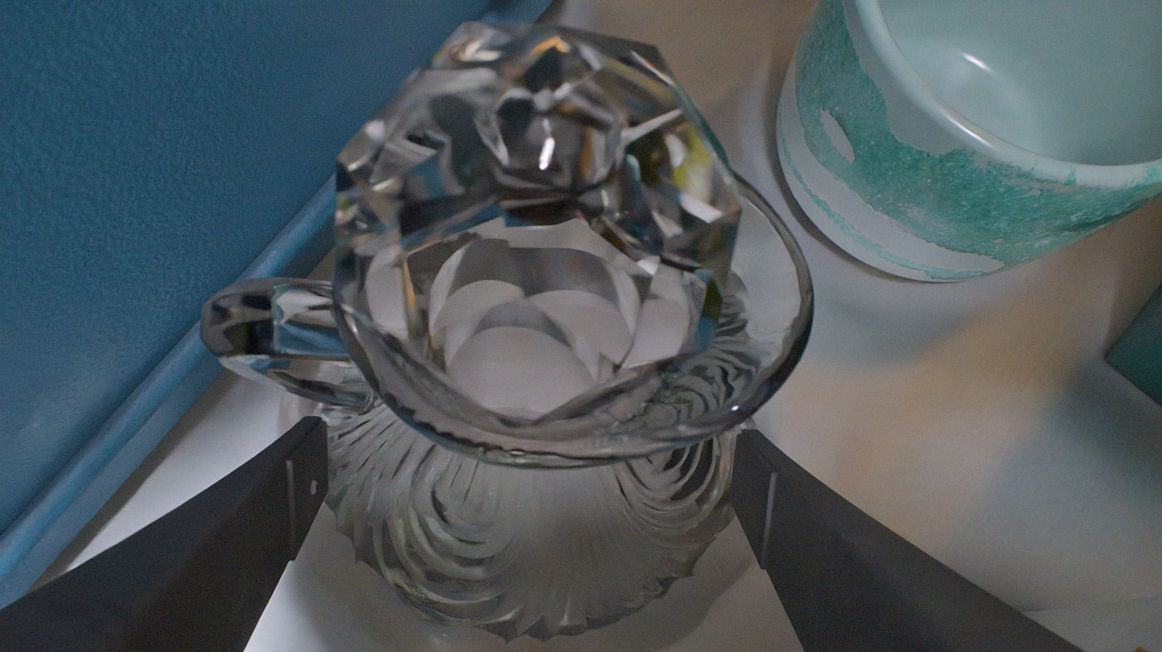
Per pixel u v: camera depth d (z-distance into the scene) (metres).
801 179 0.196
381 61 0.163
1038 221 0.157
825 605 0.115
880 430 0.199
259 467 0.127
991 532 0.193
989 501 0.195
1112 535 0.194
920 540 0.192
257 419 0.192
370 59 0.159
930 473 0.196
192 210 0.139
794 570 0.128
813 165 0.187
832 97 0.168
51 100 0.100
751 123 0.222
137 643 0.083
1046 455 0.199
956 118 0.144
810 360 0.203
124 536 0.183
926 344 0.206
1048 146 0.210
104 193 0.118
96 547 0.182
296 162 0.159
